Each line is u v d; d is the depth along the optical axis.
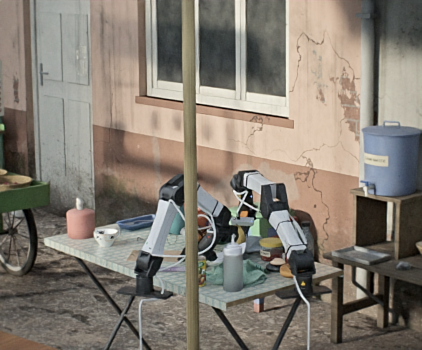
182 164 6.988
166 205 3.974
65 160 8.192
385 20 5.552
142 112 7.243
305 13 5.978
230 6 6.566
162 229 3.974
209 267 4.325
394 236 5.708
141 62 7.216
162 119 7.088
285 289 4.074
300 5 5.998
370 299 5.626
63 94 8.093
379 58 5.620
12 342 3.428
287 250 3.993
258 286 4.074
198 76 6.865
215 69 6.753
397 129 5.335
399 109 5.567
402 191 5.326
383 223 5.651
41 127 8.396
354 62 5.756
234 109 6.595
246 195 4.348
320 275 4.201
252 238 4.470
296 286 3.958
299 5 6.004
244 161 6.530
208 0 6.711
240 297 3.948
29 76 8.353
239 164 6.568
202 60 6.835
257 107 6.472
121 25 7.288
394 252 5.459
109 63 7.453
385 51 5.582
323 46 5.911
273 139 6.317
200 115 6.789
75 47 7.868
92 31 7.556
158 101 7.082
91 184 7.972
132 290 4.004
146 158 7.273
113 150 7.552
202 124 6.786
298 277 3.943
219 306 3.921
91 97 7.816
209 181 6.806
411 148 5.295
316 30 5.933
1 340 3.445
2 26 8.493
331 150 5.976
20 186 6.111
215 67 6.750
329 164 6.003
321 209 6.093
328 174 6.014
